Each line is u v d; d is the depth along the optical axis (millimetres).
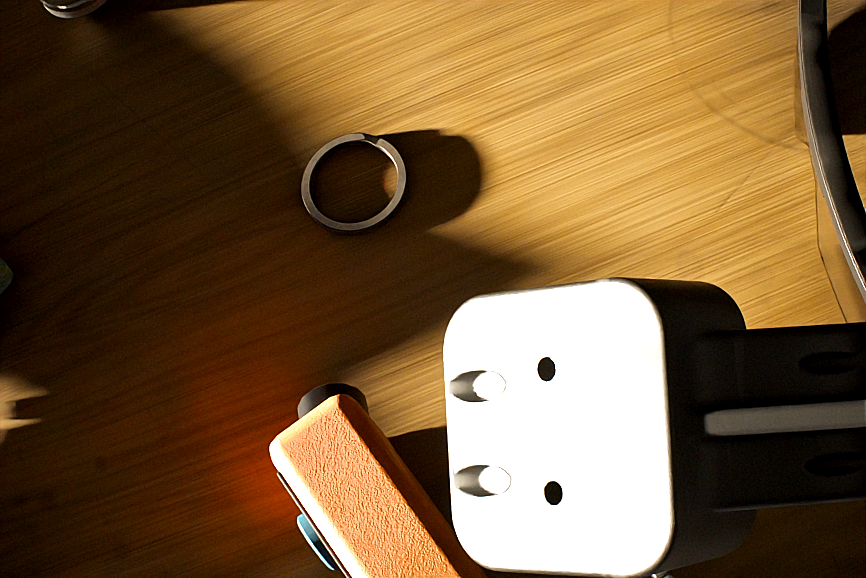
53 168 406
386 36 401
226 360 373
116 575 356
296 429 318
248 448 363
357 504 308
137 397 374
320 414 318
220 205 391
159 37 416
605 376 201
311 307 374
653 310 195
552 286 209
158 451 367
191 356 375
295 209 386
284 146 394
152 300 384
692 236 362
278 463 317
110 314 384
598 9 392
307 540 321
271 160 393
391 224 379
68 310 387
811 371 203
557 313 208
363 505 308
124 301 385
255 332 374
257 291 379
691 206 365
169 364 376
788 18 380
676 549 193
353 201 383
